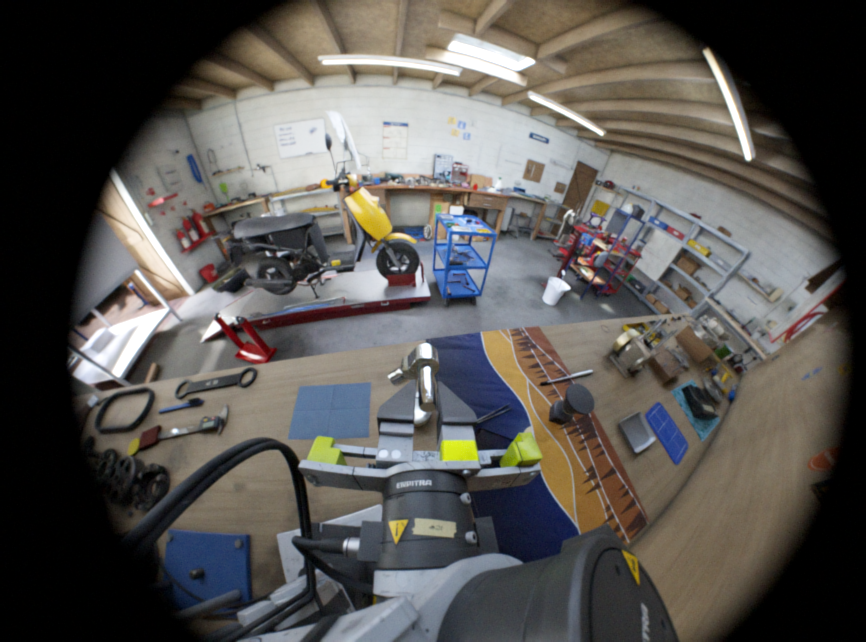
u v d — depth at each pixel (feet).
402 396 0.500
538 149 9.281
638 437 1.338
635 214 5.412
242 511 0.668
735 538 0.345
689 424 1.472
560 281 7.563
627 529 0.881
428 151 8.427
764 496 0.377
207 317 4.816
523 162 9.887
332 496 0.878
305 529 0.361
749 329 5.154
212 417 0.888
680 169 6.160
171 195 2.994
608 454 1.235
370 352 1.551
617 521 0.921
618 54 1.757
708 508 0.640
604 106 4.136
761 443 0.682
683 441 1.328
